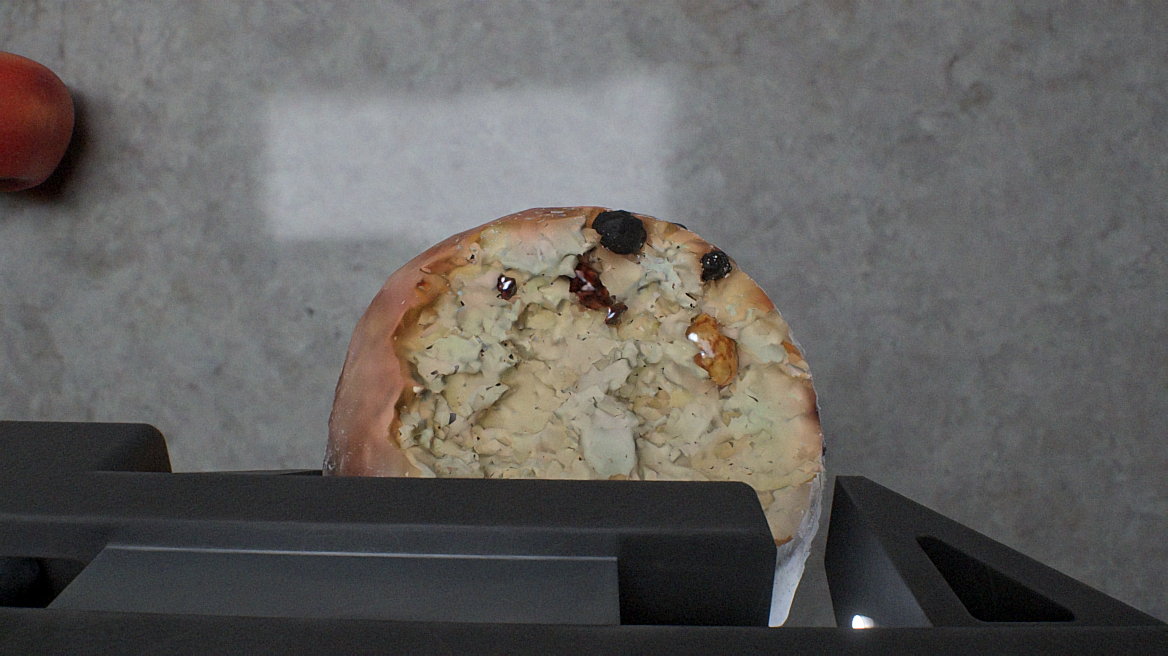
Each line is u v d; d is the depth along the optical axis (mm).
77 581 53
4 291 343
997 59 338
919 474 349
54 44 336
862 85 338
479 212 341
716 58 337
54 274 342
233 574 54
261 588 53
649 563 56
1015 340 346
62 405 346
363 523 56
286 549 57
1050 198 342
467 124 339
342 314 344
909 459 349
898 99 339
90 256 342
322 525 56
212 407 346
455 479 62
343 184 340
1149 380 347
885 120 339
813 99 338
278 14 335
